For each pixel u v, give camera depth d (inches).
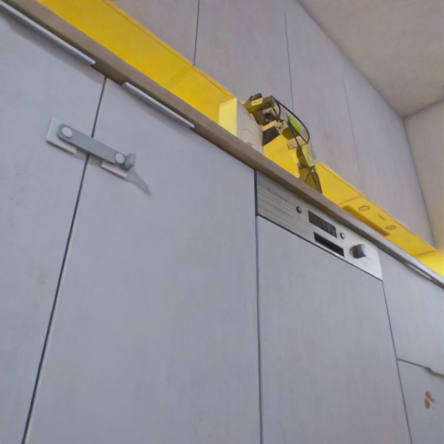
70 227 23.14
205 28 62.10
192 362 25.46
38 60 24.88
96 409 20.28
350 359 38.79
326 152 78.93
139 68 57.36
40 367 19.34
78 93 26.23
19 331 18.97
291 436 29.52
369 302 45.71
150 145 29.32
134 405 21.77
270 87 71.15
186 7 60.25
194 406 24.46
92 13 50.01
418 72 115.46
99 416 20.27
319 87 88.12
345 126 91.45
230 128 43.98
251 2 77.68
